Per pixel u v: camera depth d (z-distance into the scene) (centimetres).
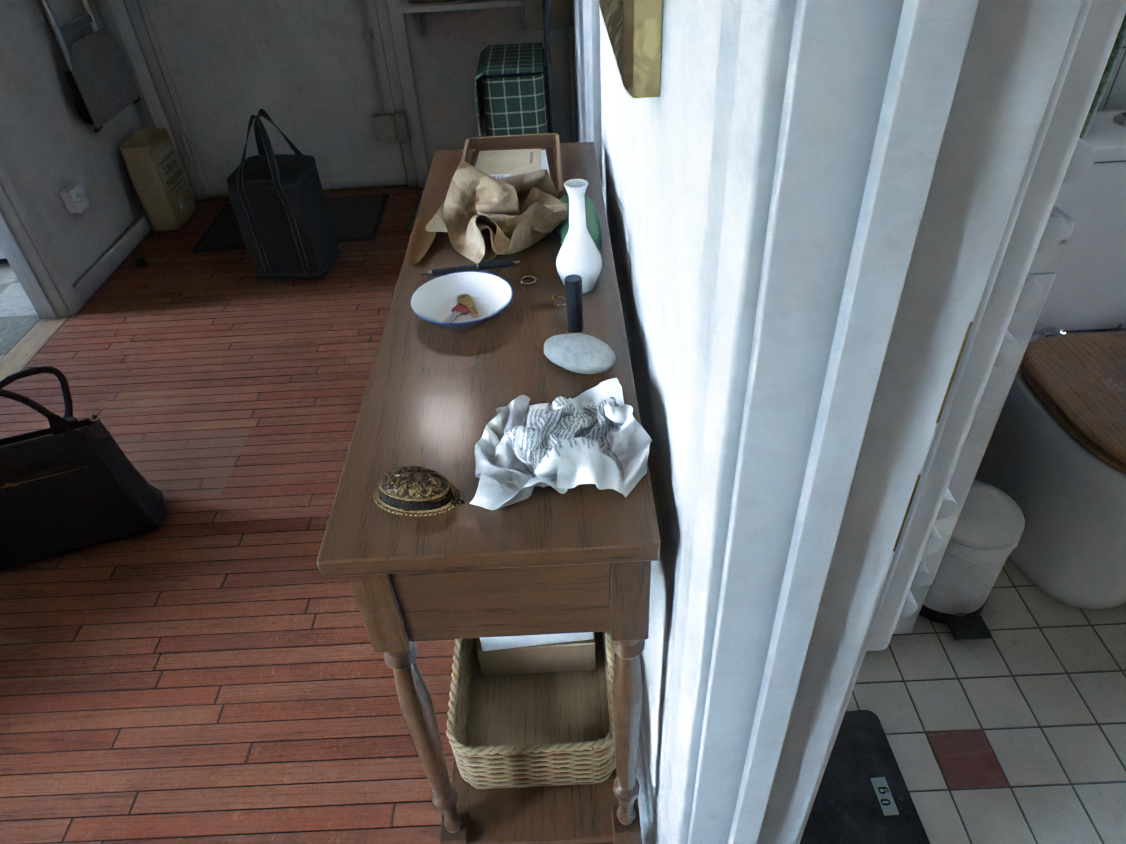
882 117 29.7
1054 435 135.0
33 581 171.4
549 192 117.5
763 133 31.2
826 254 33.8
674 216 61.4
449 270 105.0
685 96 53.3
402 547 67.1
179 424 213.4
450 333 93.8
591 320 94.4
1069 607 152.2
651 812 117.3
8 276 290.2
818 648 52.6
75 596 167.4
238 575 169.7
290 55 303.0
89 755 138.6
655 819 110.6
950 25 26.9
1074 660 143.2
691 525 50.6
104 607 164.7
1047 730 133.0
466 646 125.3
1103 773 126.9
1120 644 145.3
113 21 294.0
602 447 74.7
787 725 56.7
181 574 170.8
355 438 79.0
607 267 104.8
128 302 269.6
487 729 119.6
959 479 120.3
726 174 34.5
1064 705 136.4
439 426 79.9
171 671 151.4
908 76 28.0
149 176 300.2
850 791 124.4
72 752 139.2
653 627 97.9
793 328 36.2
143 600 165.6
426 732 88.7
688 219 54.8
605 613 75.2
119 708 145.7
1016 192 32.2
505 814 110.2
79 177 273.6
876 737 131.2
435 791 98.7
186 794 132.1
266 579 168.4
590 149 140.1
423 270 106.9
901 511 44.2
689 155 53.0
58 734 142.1
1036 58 28.8
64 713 145.4
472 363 88.5
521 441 73.3
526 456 72.7
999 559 138.1
